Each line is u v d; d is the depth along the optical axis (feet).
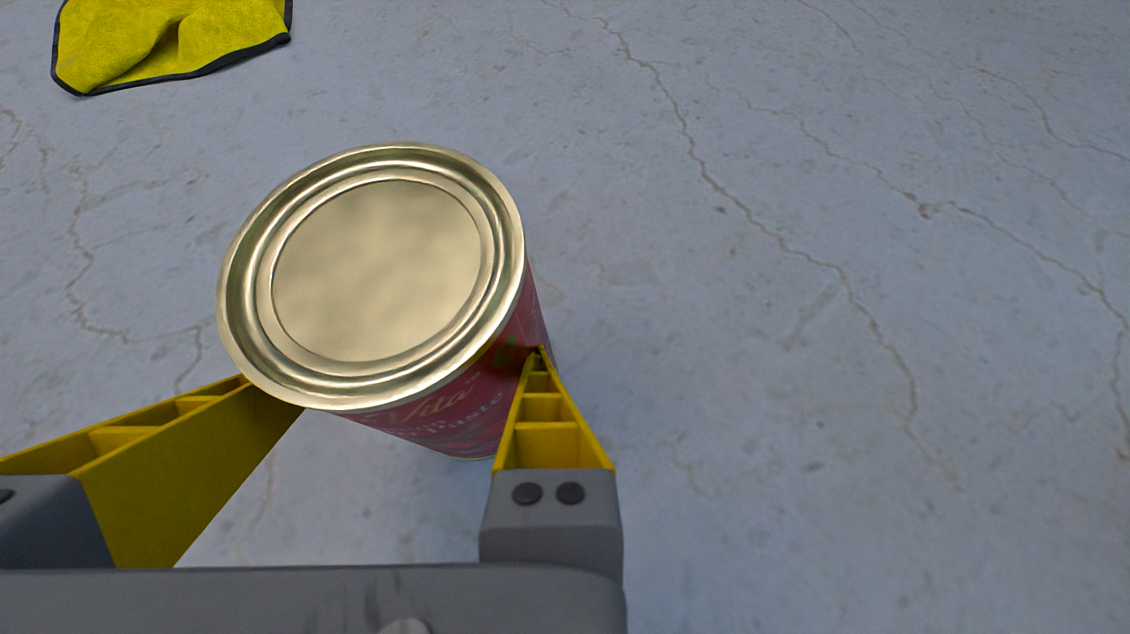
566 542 0.204
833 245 0.764
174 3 1.061
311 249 0.365
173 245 0.805
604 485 0.227
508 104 0.930
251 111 0.944
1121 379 0.655
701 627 0.544
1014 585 0.553
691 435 0.640
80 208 0.848
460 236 0.366
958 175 0.818
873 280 0.734
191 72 0.989
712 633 0.542
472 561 0.581
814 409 0.650
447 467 0.631
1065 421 0.632
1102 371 0.660
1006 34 0.974
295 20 1.070
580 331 0.712
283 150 0.894
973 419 0.637
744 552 0.576
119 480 0.256
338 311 0.341
